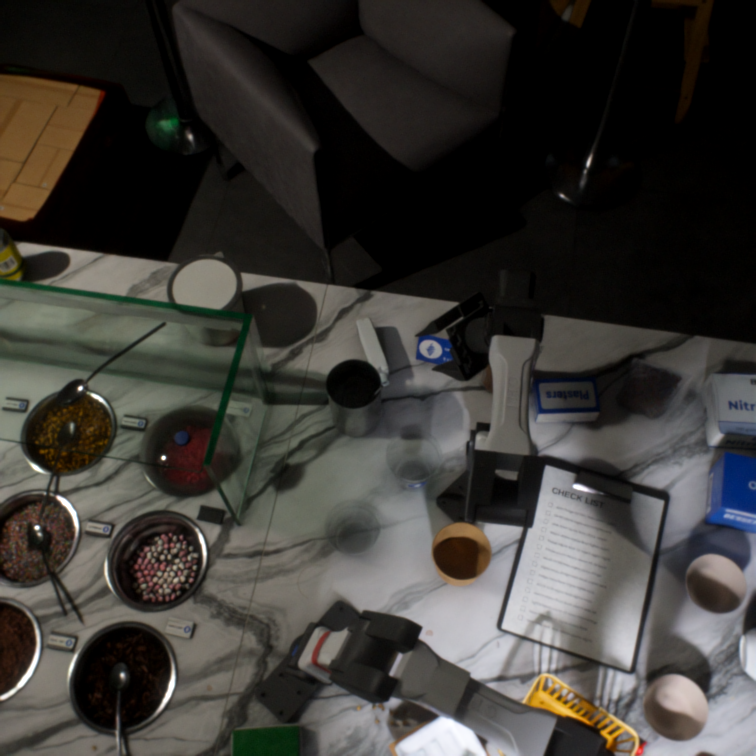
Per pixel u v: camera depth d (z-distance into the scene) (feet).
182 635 4.560
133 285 5.622
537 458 3.606
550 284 9.122
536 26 10.932
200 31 7.596
